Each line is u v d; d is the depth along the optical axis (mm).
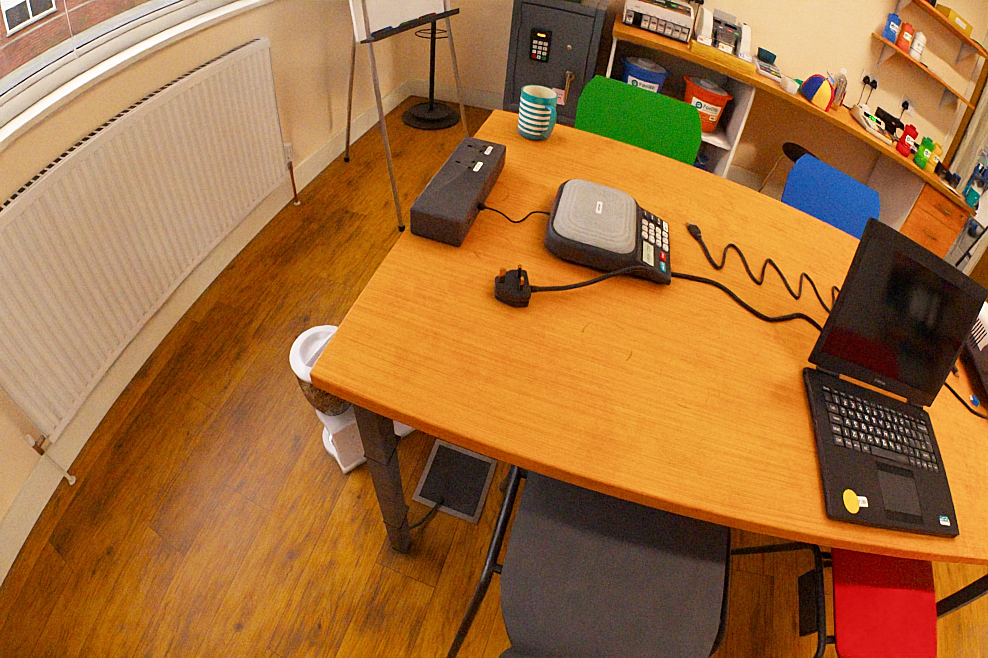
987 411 484
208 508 1021
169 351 1351
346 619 893
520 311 578
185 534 958
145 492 1009
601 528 673
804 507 398
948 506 354
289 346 1422
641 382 513
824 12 1626
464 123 2163
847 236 840
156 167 1096
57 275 830
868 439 442
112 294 1047
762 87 1609
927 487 381
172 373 1293
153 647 737
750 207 844
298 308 1538
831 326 492
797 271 706
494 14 2414
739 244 738
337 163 2237
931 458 412
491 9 2398
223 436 1174
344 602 920
